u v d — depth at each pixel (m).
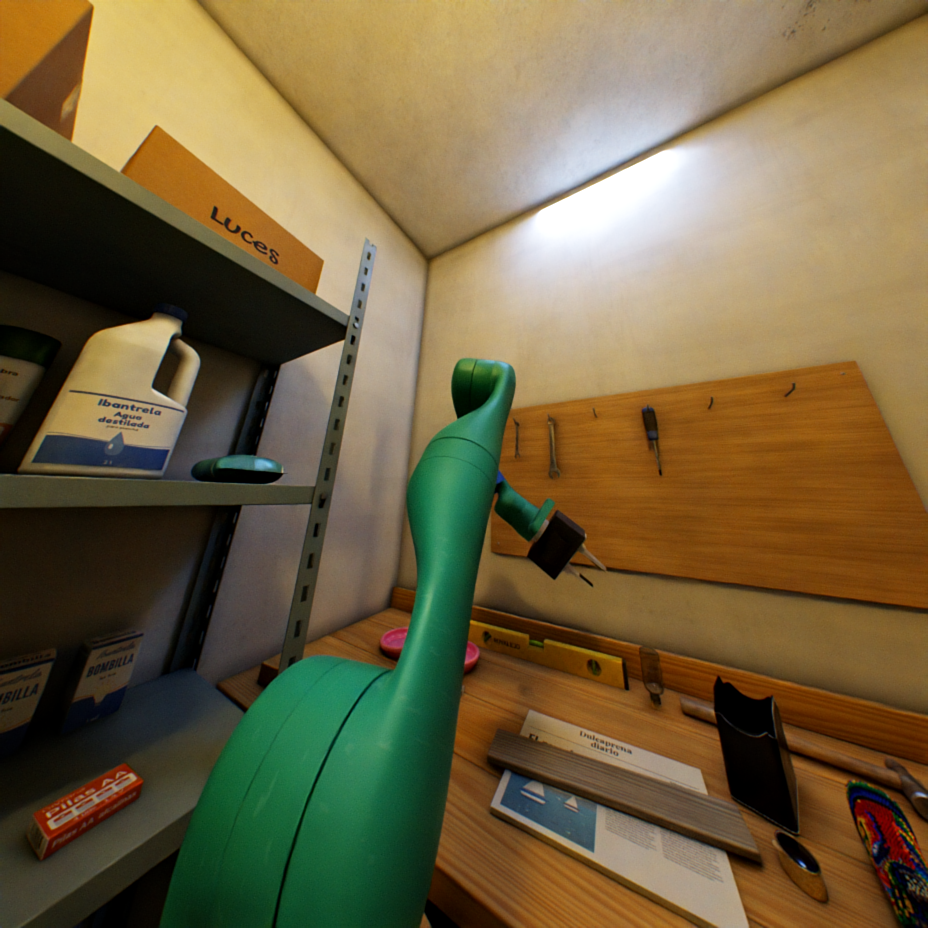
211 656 0.649
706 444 0.761
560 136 1.098
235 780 0.120
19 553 0.469
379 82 0.964
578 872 0.331
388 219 1.421
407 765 0.121
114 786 0.341
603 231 1.138
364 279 0.687
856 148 0.798
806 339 0.732
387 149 1.151
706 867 0.332
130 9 0.684
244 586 0.719
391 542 1.150
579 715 0.569
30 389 0.454
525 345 1.167
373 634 0.878
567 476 0.918
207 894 0.105
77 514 0.522
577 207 1.241
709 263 0.903
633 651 0.703
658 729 0.539
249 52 0.904
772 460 0.688
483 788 0.424
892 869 0.292
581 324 1.067
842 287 0.727
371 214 1.318
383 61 0.917
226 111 0.838
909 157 0.735
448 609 0.177
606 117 1.041
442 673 0.154
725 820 0.372
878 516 0.584
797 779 0.447
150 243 0.423
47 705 0.471
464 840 0.359
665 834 0.364
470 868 0.333
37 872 0.276
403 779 0.118
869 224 0.736
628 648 0.709
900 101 0.779
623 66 0.917
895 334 0.657
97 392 0.353
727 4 0.798
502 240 1.421
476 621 0.865
